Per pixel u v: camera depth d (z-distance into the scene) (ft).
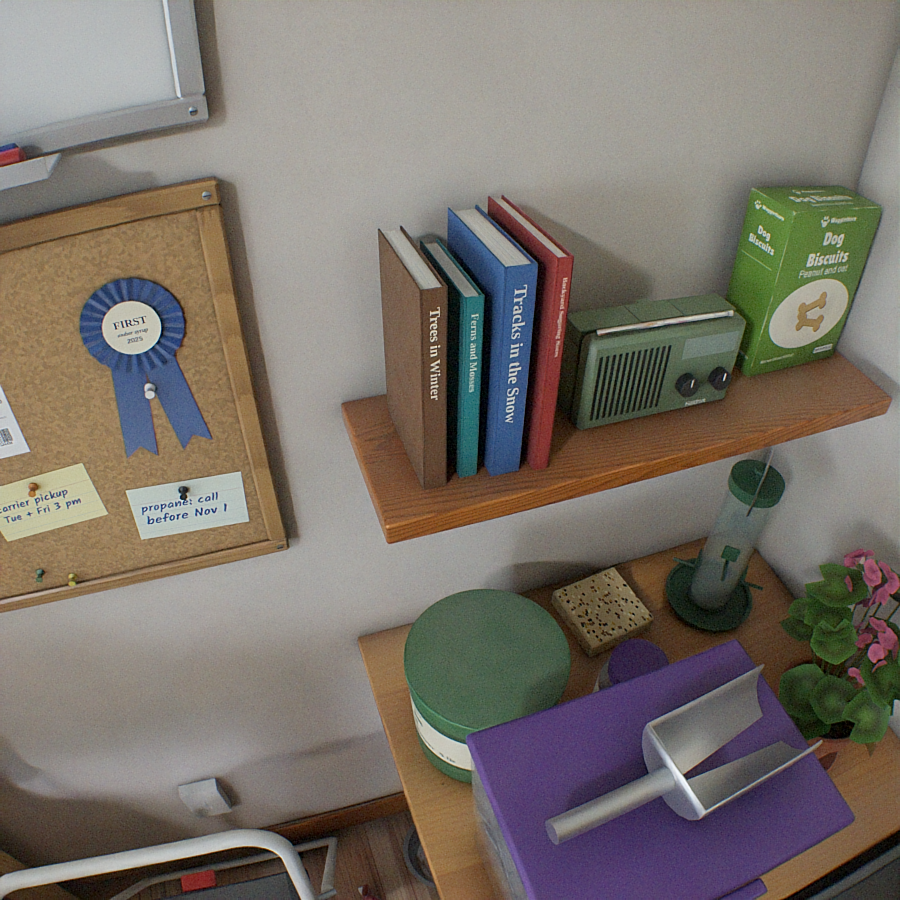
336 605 3.086
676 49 1.861
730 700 1.928
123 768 3.480
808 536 3.245
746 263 2.318
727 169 2.214
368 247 2.022
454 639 2.586
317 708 3.630
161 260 1.791
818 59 2.003
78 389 1.949
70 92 1.413
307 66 1.611
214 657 3.061
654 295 2.497
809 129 2.191
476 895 2.368
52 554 2.316
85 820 3.777
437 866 2.459
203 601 2.792
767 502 2.783
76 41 1.341
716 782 1.785
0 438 1.947
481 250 1.731
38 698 2.869
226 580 2.754
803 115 2.144
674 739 1.864
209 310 1.942
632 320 2.107
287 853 2.473
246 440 2.265
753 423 2.274
